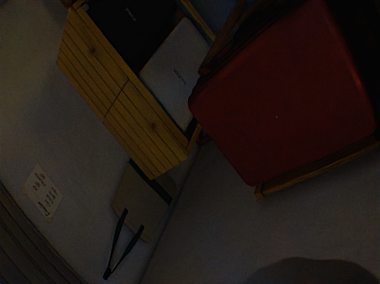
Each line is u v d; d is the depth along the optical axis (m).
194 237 1.294
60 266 1.164
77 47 1.057
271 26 0.575
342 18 0.540
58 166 1.348
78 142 1.456
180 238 1.402
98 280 1.325
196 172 1.766
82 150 1.461
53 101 1.409
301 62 0.574
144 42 1.175
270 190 0.961
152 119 1.090
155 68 1.175
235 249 0.992
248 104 0.718
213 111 0.793
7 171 1.149
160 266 1.386
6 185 1.129
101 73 1.078
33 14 1.419
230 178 1.357
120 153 1.607
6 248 0.843
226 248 1.041
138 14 1.194
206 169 1.665
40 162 1.286
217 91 0.743
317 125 0.645
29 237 1.072
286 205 0.905
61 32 1.528
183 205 1.624
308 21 0.511
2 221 0.935
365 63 0.612
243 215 1.084
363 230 0.576
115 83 1.071
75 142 1.444
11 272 0.779
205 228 1.264
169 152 1.165
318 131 0.653
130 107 1.115
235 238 1.034
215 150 1.724
